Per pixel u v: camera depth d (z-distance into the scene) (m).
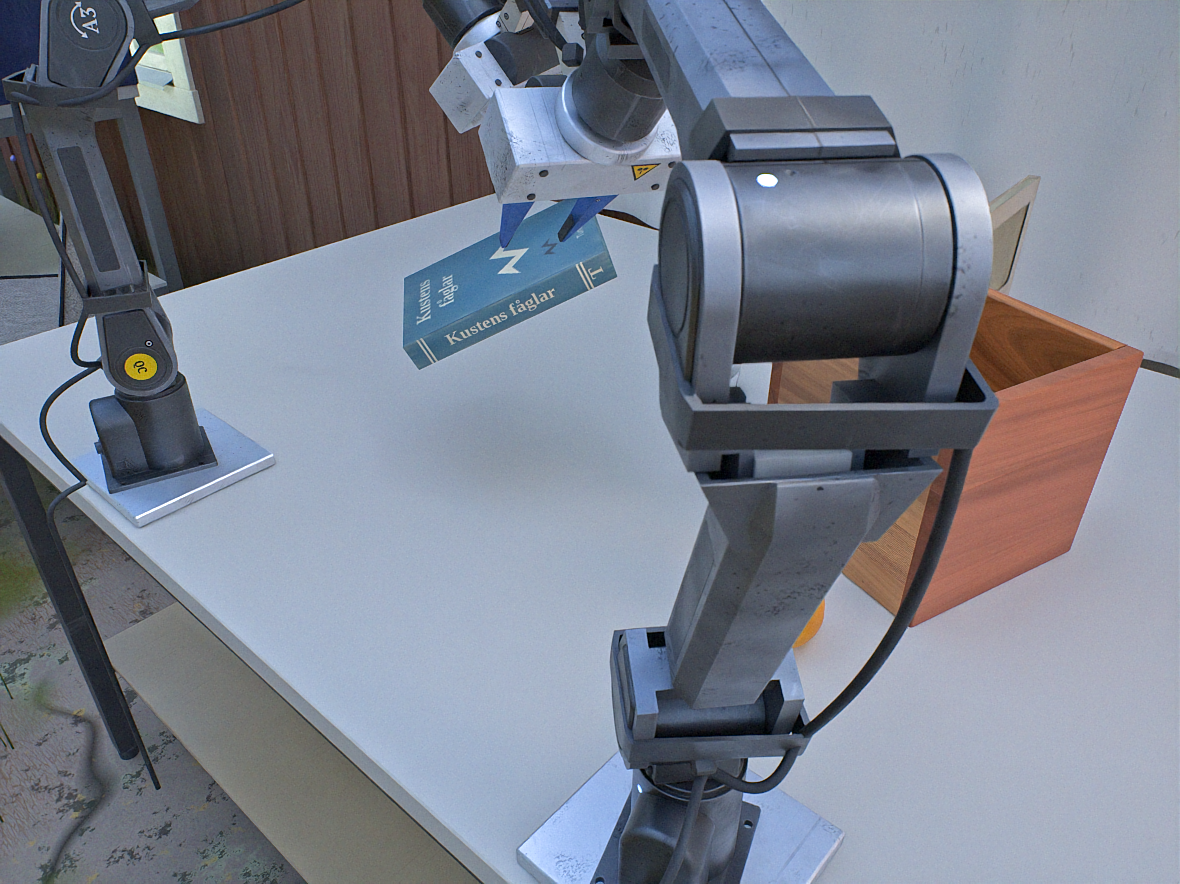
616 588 0.756
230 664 1.357
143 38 0.693
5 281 1.966
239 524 0.829
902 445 0.267
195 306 1.248
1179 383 1.063
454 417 0.994
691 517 0.840
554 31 0.552
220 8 2.319
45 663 1.663
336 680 0.669
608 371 1.087
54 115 0.695
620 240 1.477
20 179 3.814
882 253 0.241
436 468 0.908
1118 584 0.761
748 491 0.270
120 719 1.439
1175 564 0.784
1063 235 1.114
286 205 2.501
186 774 1.458
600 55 0.512
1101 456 0.738
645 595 0.749
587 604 0.739
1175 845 0.556
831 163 0.254
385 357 1.117
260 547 0.801
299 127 2.304
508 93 0.563
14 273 2.667
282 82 2.251
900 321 0.251
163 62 2.616
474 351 1.132
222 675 1.339
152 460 0.866
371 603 0.740
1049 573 0.773
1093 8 0.999
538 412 1.003
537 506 0.854
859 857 0.549
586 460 0.921
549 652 0.693
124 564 1.902
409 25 1.884
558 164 0.562
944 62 1.129
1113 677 0.673
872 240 0.241
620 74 0.509
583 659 0.687
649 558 0.789
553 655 0.691
